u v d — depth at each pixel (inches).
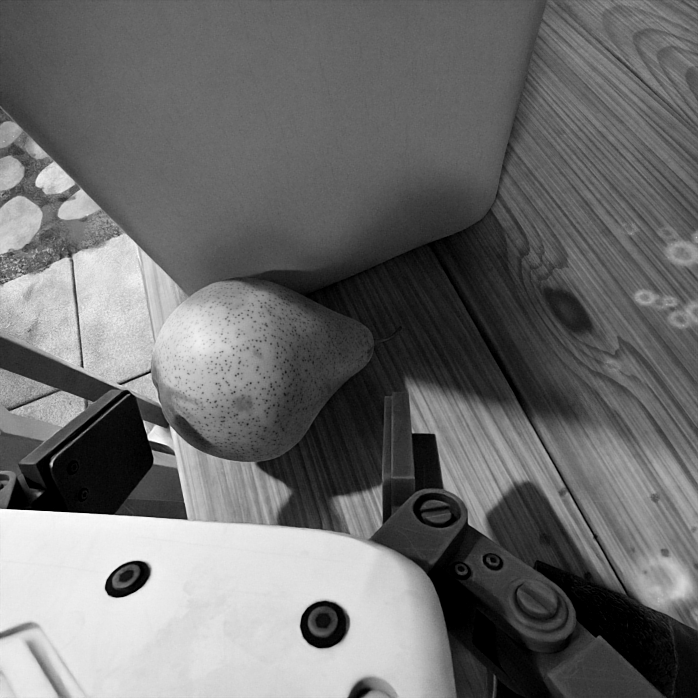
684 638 5.39
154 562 2.22
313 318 6.46
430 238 8.80
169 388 5.72
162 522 2.49
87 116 4.31
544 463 7.15
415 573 2.17
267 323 5.71
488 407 7.66
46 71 3.84
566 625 2.53
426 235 8.63
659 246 8.30
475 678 6.17
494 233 9.01
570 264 8.46
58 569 2.20
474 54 5.42
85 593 2.06
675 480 6.72
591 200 8.95
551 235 8.78
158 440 34.64
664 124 9.40
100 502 4.63
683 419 7.04
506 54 5.55
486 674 6.05
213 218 6.21
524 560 6.65
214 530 2.41
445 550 2.86
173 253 6.43
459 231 9.16
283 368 5.64
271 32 4.36
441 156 6.92
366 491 7.44
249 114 5.06
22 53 3.66
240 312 5.69
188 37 4.13
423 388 7.98
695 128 9.29
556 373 7.68
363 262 8.62
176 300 9.68
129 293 52.04
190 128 4.93
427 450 4.22
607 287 8.15
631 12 10.93
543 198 9.16
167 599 2.01
